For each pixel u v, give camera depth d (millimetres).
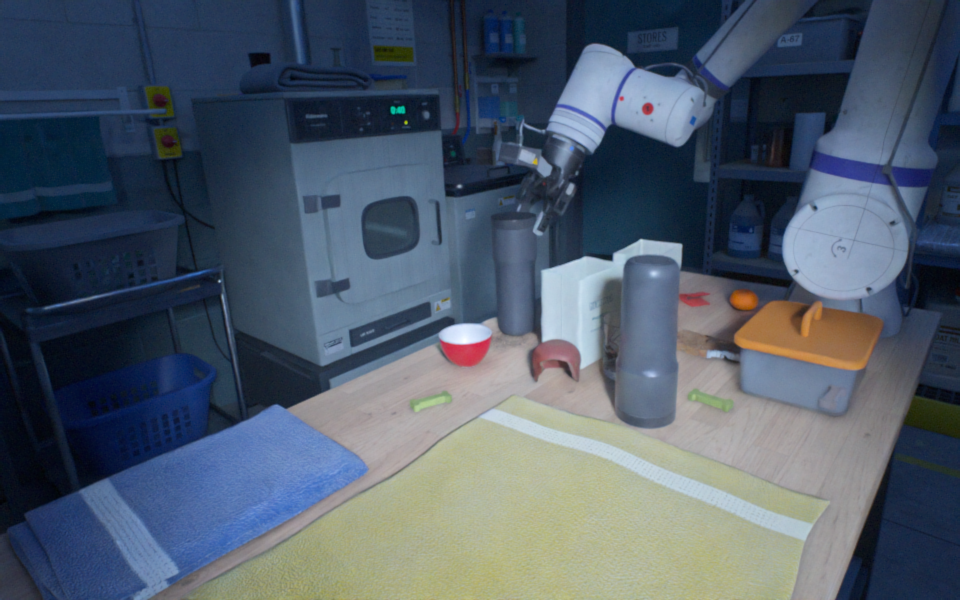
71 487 1761
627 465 707
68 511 632
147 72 2247
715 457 723
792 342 820
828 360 771
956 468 2083
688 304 1242
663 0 3207
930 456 2155
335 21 2802
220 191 2342
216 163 2303
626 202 3660
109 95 2156
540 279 3149
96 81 2127
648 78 996
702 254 3431
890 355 977
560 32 3541
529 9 3637
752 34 998
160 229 1903
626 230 3710
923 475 2052
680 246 1112
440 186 2481
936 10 749
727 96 3021
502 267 1070
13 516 1747
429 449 751
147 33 2223
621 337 787
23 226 2039
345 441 785
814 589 528
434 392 909
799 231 877
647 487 665
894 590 1590
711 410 829
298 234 2048
